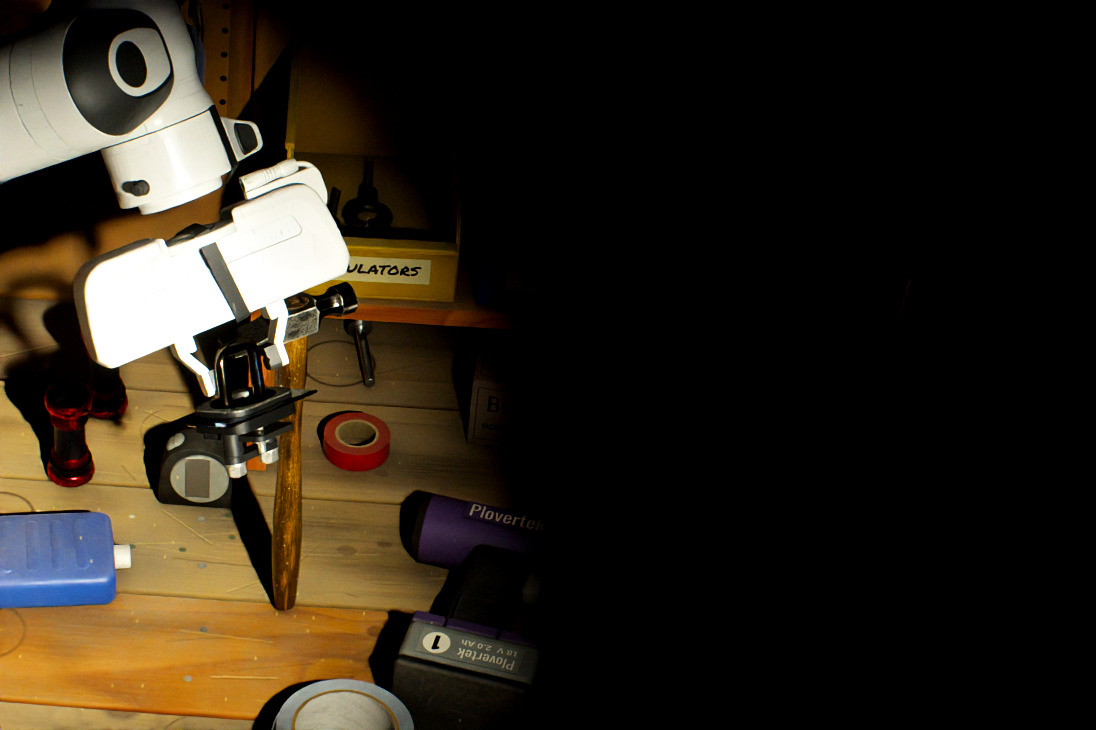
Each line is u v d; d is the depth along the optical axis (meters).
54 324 2.351
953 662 2.092
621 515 2.209
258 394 1.754
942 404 2.386
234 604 2.066
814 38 2.211
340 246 1.747
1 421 2.226
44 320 2.355
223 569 2.100
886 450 2.091
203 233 1.696
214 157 1.688
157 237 2.334
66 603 2.033
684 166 2.135
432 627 1.960
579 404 2.226
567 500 2.217
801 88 2.230
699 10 2.191
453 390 2.330
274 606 2.069
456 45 2.211
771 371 2.401
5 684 1.961
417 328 2.402
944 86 2.245
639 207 2.229
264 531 2.144
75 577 2.023
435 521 2.092
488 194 2.067
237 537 2.134
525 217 2.197
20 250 2.340
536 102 2.235
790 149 2.271
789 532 2.211
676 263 2.154
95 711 1.949
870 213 2.165
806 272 2.079
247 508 2.166
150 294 1.697
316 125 2.243
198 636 2.031
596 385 2.233
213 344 2.350
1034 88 2.247
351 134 2.251
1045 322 2.165
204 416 1.722
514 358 2.254
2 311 2.359
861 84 2.243
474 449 2.262
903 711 2.038
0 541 2.047
